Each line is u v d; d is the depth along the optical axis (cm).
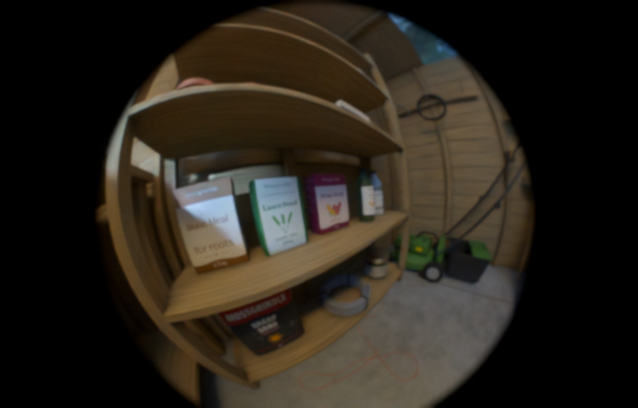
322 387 19.8
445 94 33.0
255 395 13.6
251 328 25.8
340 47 26.8
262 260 31.1
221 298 16.1
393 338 34.7
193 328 22.8
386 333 38.6
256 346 26.4
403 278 72.6
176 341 7.5
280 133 33.4
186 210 20.7
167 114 7.4
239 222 31.6
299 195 37.9
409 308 47.4
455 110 35.8
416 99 56.9
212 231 25.0
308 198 47.7
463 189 55.8
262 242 33.0
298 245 39.3
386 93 44.3
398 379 15.4
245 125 24.0
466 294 33.0
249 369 20.8
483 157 32.0
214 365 11.2
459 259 44.1
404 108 70.8
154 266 17.1
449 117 43.8
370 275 67.8
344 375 24.0
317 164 62.2
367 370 23.9
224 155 37.6
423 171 84.5
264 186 31.0
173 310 9.7
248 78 26.5
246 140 32.0
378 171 97.2
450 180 62.5
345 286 66.8
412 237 90.0
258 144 37.4
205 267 24.2
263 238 32.1
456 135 46.1
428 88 43.7
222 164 37.8
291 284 22.4
